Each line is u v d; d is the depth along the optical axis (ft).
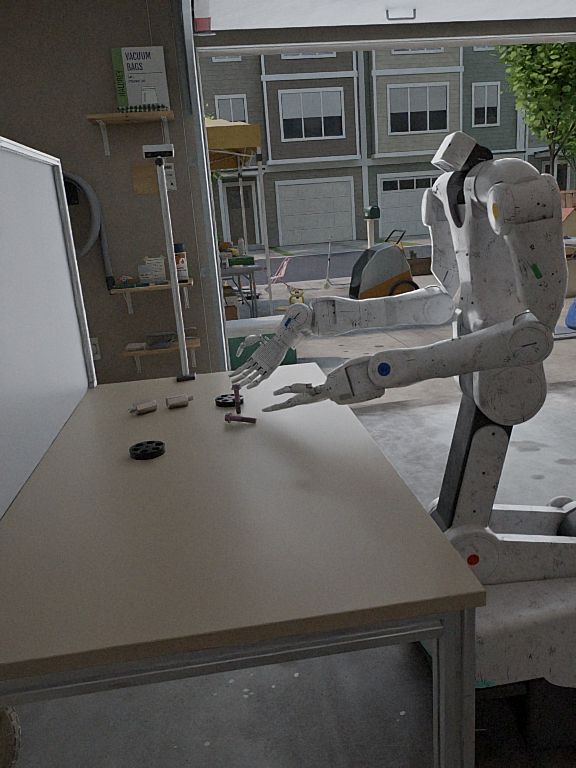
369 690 5.532
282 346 5.557
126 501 3.849
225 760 4.931
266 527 3.406
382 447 10.999
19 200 4.811
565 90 28.018
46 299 5.281
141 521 3.579
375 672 5.739
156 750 5.072
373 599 2.719
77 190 10.791
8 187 4.573
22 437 4.289
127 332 11.560
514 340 3.928
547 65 28.462
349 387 4.556
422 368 4.271
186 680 5.814
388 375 4.356
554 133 31.235
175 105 10.678
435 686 3.007
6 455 3.946
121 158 10.766
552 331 3.910
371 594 2.754
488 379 4.450
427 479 9.611
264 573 2.975
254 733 5.166
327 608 2.681
